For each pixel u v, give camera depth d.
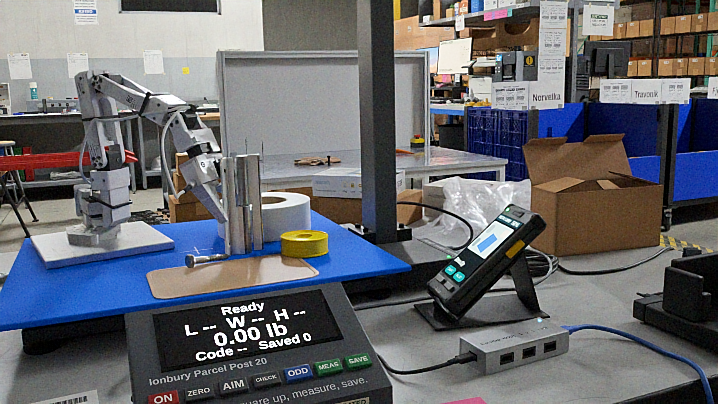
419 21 6.755
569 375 0.646
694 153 4.690
